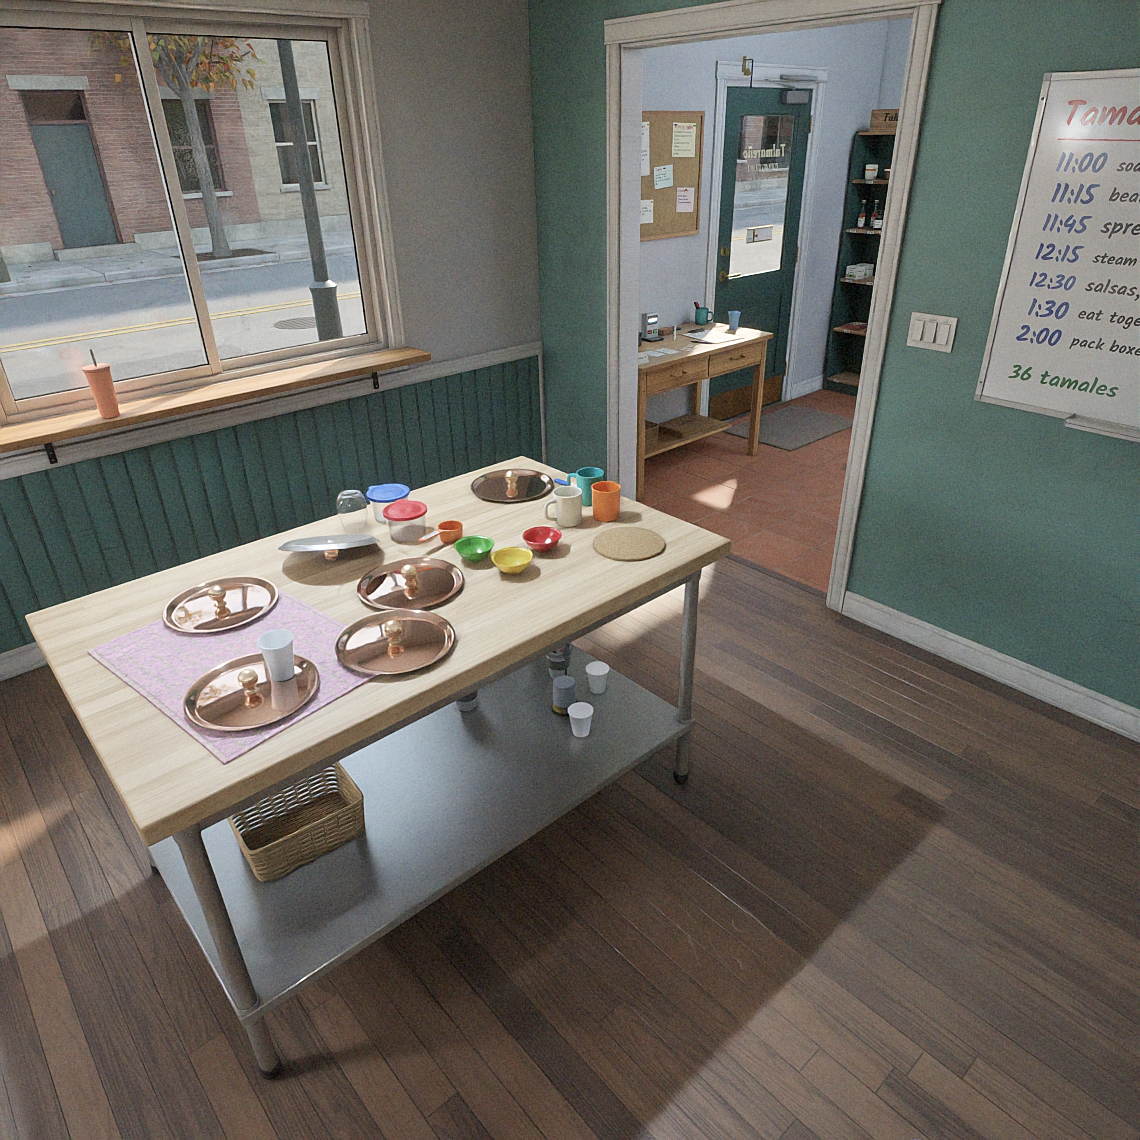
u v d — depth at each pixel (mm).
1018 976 1945
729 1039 1828
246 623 1819
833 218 5705
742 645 3226
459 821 2098
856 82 5350
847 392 6206
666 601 3540
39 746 2772
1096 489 2527
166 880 1948
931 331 2741
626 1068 1776
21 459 2906
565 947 2046
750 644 3231
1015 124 2360
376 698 1572
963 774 2558
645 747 2335
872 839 2334
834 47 5083
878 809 2436
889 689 2955
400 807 2146
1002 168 2424
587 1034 1846
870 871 2233
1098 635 2670
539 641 1771
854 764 2610
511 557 2044
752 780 2557
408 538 2194
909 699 2899
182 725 1505
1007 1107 1684
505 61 3637
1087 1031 1821
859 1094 1715
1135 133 2146
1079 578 2656
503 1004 1914
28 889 2237
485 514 2322
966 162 2493
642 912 2133
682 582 2163
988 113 2402
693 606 2230
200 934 1812
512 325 4175
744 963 1995
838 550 3328
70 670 1677
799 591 3591
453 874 1948
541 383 4422
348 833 2031
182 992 1956
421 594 1914
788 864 2262
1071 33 2187
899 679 3007
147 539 3314
